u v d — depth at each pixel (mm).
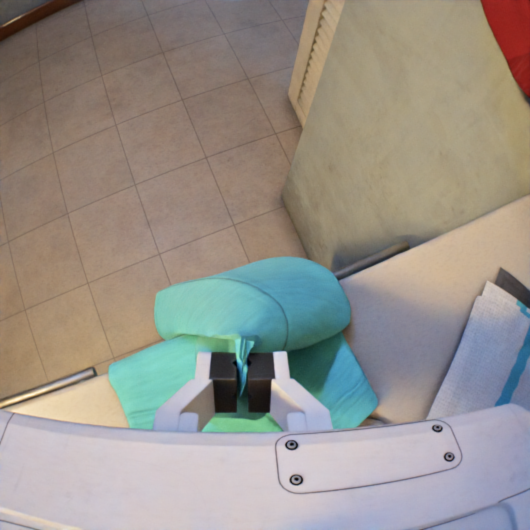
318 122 735
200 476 96
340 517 85
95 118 1262
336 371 247
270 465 100
